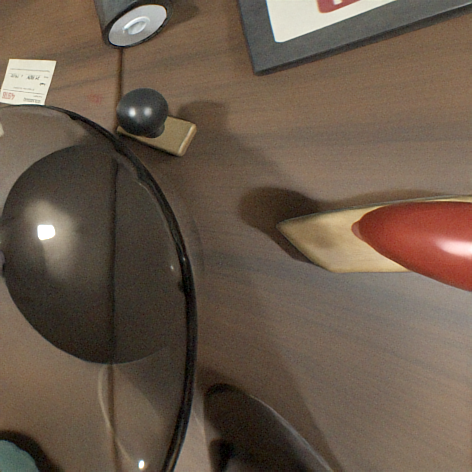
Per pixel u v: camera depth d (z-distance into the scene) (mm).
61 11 301
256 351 188
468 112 174
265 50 193
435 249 122
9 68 327
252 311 189
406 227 125
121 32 232
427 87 178
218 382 194
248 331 189
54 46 299
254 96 204
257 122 200
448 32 181
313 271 181
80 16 287
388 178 176
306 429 181
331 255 166
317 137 187
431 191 172
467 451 168
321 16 185
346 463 177
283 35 190
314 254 169
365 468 176
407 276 171
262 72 197
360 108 183
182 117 224
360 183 178
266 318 186
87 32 280
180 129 208
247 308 190
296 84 195
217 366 195
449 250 121
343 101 186
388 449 173
